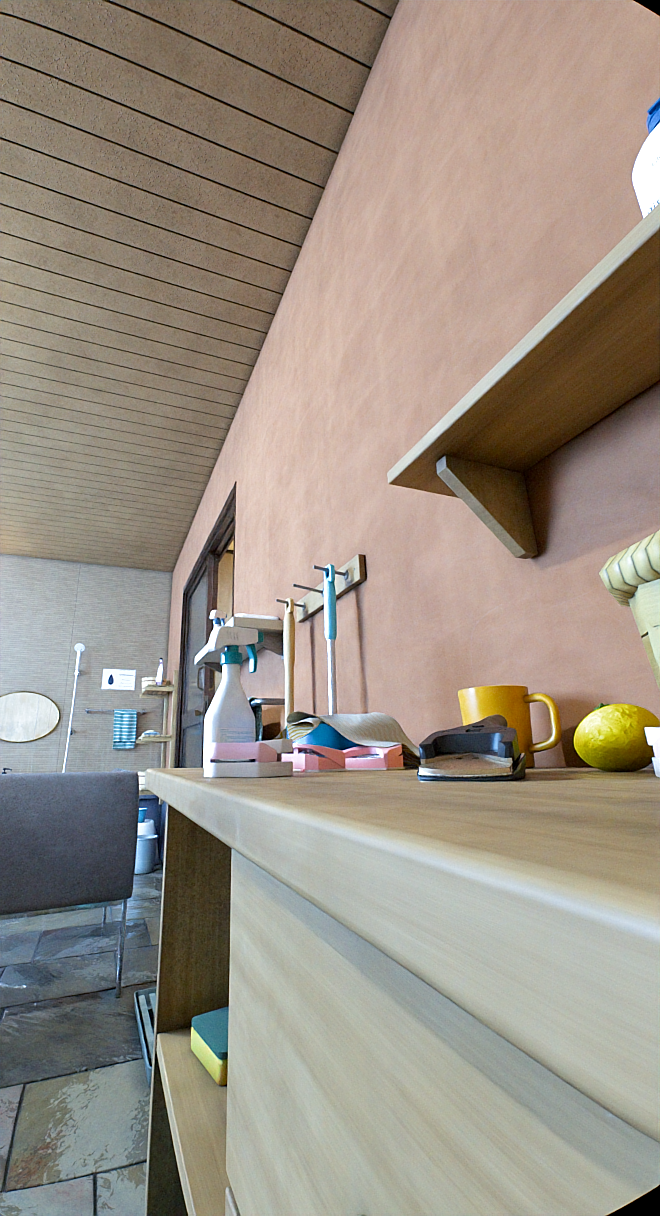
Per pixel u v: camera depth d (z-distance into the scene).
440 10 0.988
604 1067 0.066
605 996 0.067
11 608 4.234
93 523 3.791
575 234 0.624
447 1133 0.111
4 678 4.064
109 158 1.479
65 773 1.756
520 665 0.645
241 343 2.150
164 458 2.978
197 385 2.392
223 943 0.714
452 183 0.893
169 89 1.329
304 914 0.194
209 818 0.308
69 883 1.652
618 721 0.408
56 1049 1.359
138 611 4.608
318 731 0.647
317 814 0.164
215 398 2.482
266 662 1.691
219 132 1.421
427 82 1.013
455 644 0.772
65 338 2.108
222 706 0.718
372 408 1.113
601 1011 0.067
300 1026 0.188
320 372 1.450
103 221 1.650
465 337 0.816
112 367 2.270
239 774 0.427
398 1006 0.132
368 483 1.099
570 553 0.588
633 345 0.457
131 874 1.740
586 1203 0.079
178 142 1.442
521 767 0.331
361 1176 0.141
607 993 0.066
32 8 1.170
